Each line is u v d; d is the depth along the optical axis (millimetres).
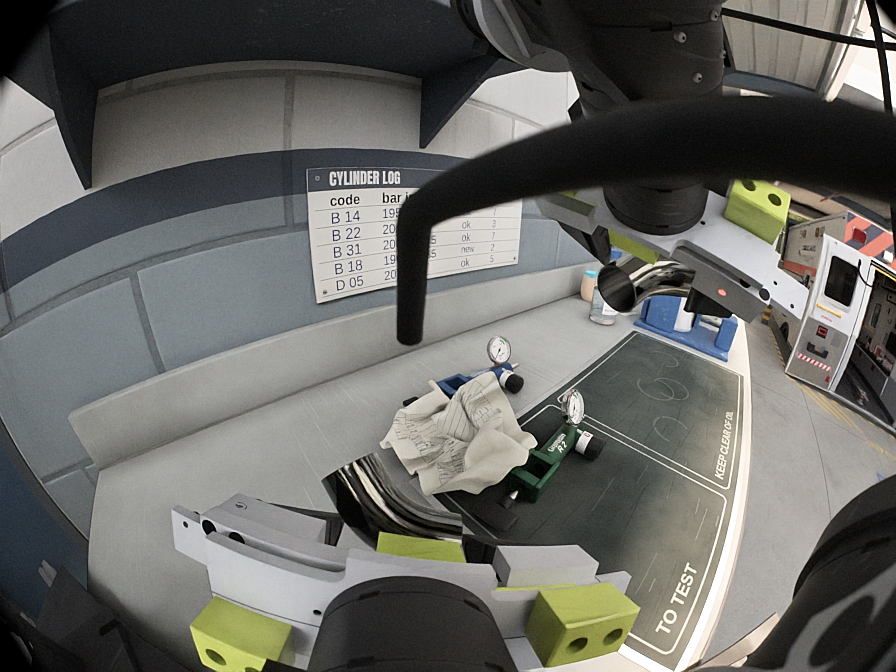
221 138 233
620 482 286
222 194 266
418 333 52
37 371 112
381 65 302
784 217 75
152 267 231
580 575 103
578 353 553
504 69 323
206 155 229
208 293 298
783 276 100
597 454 305
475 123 474
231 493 239
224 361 316
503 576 102
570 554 113
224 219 281
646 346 593
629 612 63
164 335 266
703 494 254
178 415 282
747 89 1585
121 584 97
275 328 383
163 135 176
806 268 2694
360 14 170
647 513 246
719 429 348
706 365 525
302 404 386
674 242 119
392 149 398
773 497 1020
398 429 320
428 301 525
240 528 74
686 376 484
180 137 194
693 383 462
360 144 362
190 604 123
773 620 89
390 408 393
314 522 101
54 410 139
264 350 354
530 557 109
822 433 1352
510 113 519
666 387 451
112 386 217
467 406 336
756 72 1322
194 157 219
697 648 113
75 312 157
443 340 580
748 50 1083
